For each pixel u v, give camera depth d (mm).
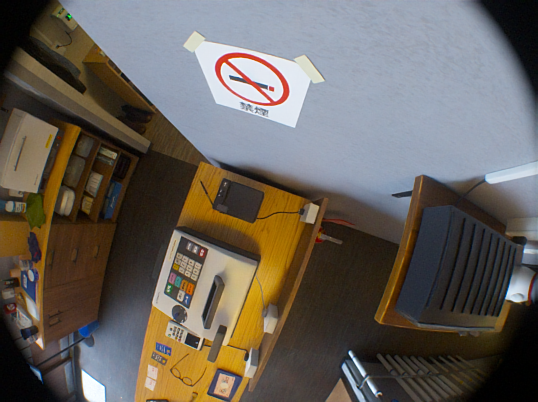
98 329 1586
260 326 787
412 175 327
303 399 1517
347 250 1701
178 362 731
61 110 922
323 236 1246
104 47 228
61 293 1054
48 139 815
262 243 829
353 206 799
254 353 715
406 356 1556
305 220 697
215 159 873
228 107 347
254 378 603
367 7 101
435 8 73
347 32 131
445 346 1547
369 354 1575
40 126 728
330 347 1594
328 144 353
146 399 713
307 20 134
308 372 1562
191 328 629
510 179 160
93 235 1372
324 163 454
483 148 164
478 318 203
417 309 220
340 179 524
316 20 131
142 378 740
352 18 116
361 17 112
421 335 1583
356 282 1667
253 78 239
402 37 111
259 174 859
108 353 1551
